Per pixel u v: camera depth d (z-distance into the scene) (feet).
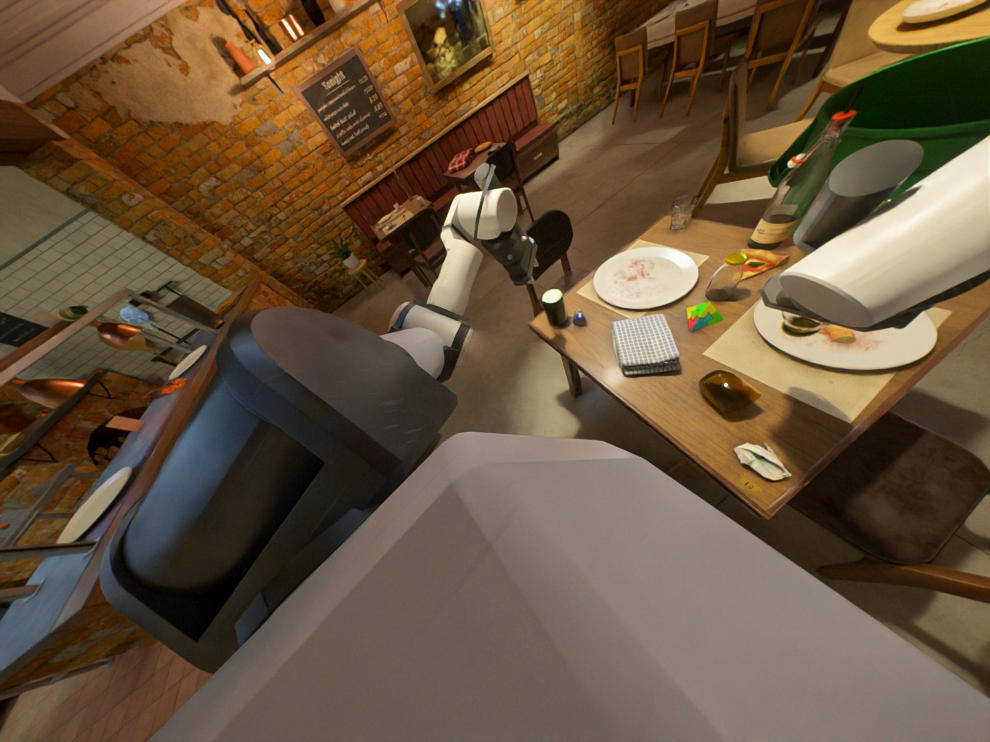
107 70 6.038
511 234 1.479
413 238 6.801
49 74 5.712
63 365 8.585
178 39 6.261
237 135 7.610
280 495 0.327
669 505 0.193
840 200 0.527
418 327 1.161
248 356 0.273
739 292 2.241
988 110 2.825
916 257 0.452
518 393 5.320
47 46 5.463
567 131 12.869
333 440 0.267
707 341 2.111
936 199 0.446
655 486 0.209
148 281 8.442
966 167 0.435
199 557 0.329
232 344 0.277
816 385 1.670
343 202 9.709
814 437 1.536
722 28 12.949
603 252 6.786
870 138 2.593
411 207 8.398
